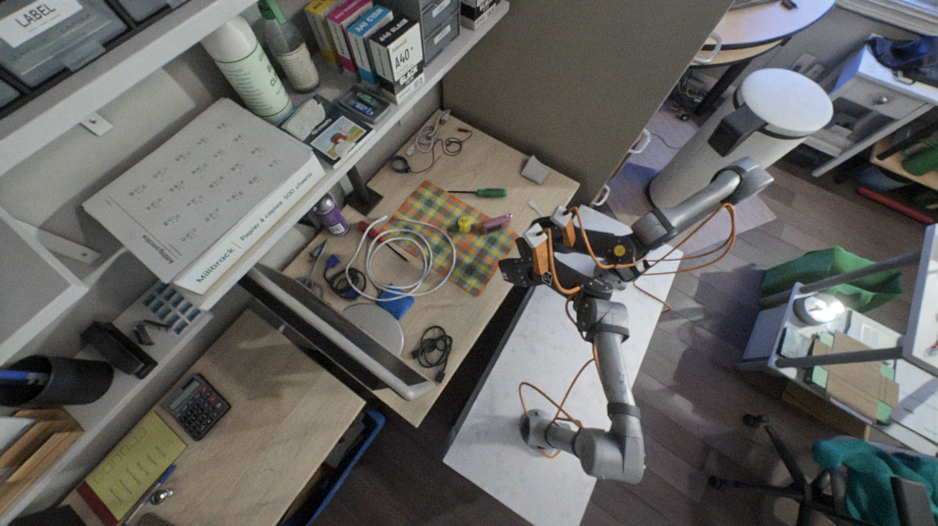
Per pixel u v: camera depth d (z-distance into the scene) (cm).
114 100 47.1
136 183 49.6
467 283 94.2
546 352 97.5
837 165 200.6
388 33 54.1
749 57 145.0
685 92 223.3
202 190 49.1
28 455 54.0
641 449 44.6
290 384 84.4
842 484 100.2
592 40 73.9
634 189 194.1
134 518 73.9
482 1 67.6
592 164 101.7
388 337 87.3
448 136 114.5
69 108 26.6
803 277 152.5
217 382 84.6
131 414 80.7
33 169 44.2
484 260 96.9
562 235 78.7
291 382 84.6
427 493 138.3
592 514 135.5
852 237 182.5
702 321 165.1
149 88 49.7
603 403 92.3
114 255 58.1
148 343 61.5
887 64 152.7
